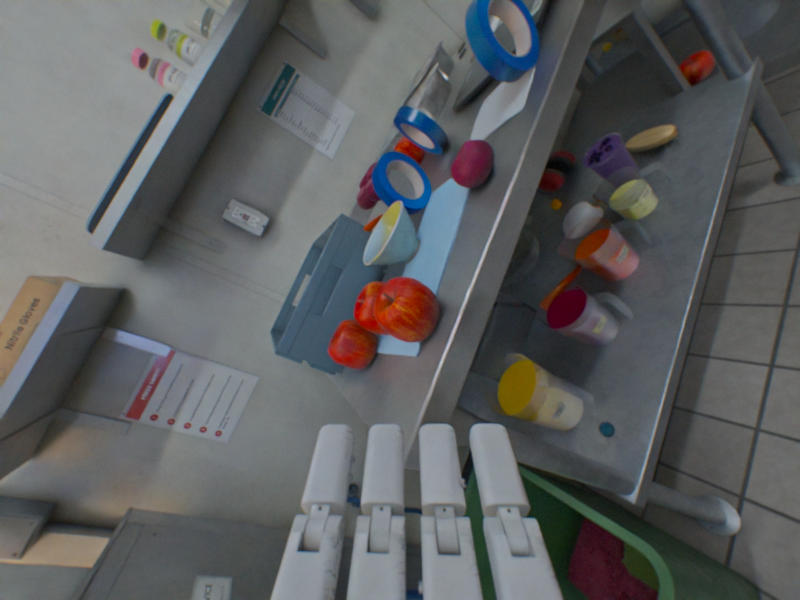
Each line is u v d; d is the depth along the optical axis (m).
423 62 1.116
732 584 0.554
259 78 0.899
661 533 0.695
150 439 0.819
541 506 0.835
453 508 0.095
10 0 0.689
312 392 0.990
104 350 0.775
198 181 0.845
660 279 0.639
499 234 0.352
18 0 0.694
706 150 0.670
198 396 0.859
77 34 0.736
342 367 0.583
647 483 0.537
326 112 0.978
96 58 0.751
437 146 0.604
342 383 0.558
